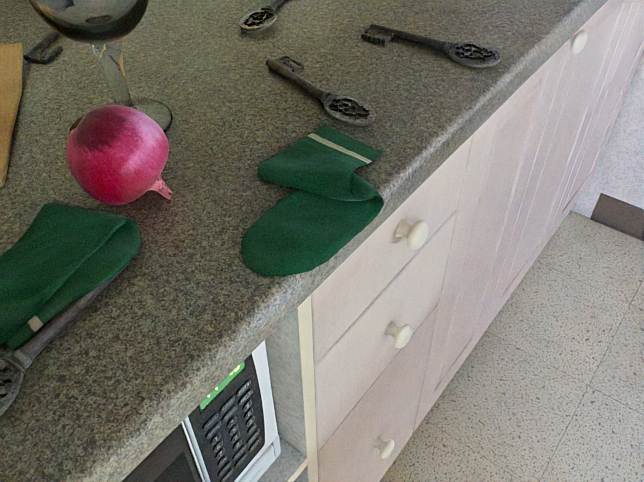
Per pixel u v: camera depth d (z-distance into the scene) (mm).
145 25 659
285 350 544
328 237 411
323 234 413
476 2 691
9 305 368
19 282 383
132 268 396
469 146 660
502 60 592
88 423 316
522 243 1216
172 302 375
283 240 409
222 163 477
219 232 420
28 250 404
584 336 1471
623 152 1598
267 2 698
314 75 576
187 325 362
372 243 552
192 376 341
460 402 1346
